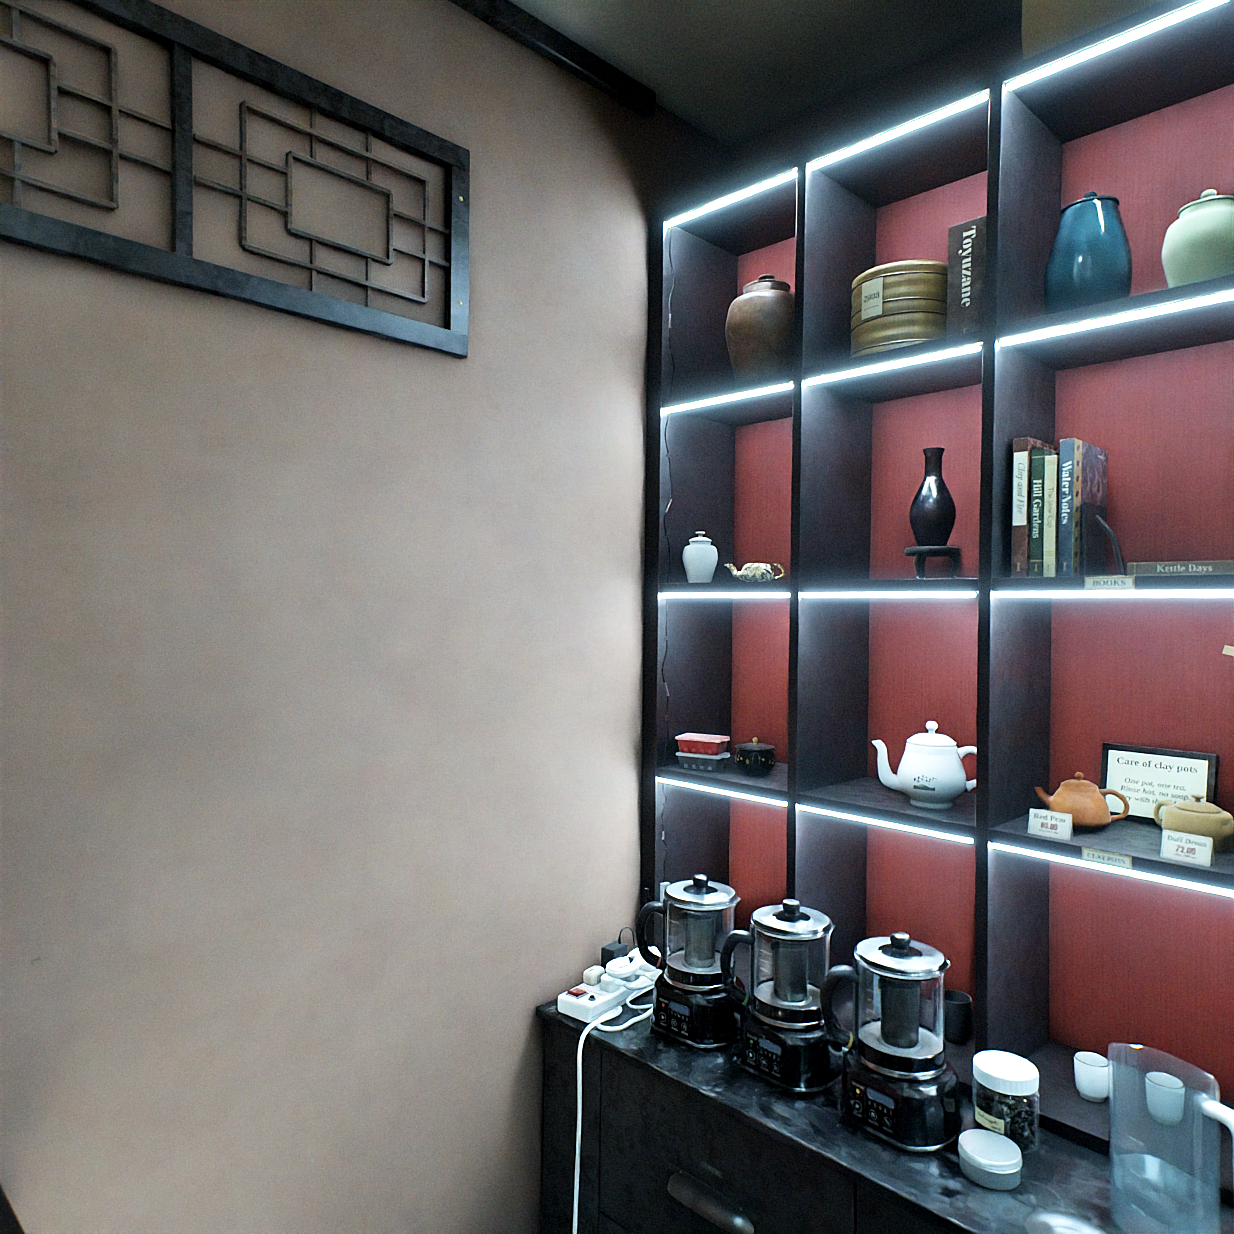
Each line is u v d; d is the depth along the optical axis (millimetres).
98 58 1267
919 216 1883
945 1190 1282
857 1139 1397
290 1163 1479
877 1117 1394
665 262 2028
